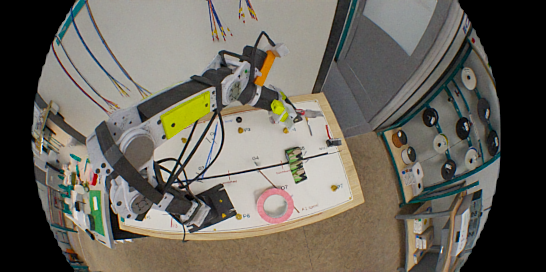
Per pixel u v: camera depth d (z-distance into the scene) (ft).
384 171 4.302
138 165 0.395
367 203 3.900
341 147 1.823
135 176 0.385
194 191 1.627
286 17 1.041
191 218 0.976
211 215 1.302
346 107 5.467
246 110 2.089
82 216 0.983
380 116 4.347
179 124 0.557
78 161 1.641
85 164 1.588
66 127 0.807
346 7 0.892
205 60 1.308
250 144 1.873
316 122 1.983
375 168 4.380
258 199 1.593
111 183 0.333
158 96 0.555
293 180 1.674
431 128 3.051
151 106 0.492
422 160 3.632
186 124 0.598
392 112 3.730
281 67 1.636
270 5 0.909
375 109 4.445
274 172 1.720
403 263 2.440
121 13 0.434
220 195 1.574
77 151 1.544
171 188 0.891
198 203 1.026
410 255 2.116
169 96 0.569
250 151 1.834
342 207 1.505
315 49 1.437
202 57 1.263
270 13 0.985
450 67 1.386
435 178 2.827
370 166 4.426
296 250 3.464
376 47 3.498
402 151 4.160
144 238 3.352
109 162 0.270
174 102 0.542
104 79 0.874
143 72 1.122
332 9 0.952
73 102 0.688
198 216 1.082
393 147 4.273
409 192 3.488
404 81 2.771
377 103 4.270
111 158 0.278
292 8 0.954
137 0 0.434
